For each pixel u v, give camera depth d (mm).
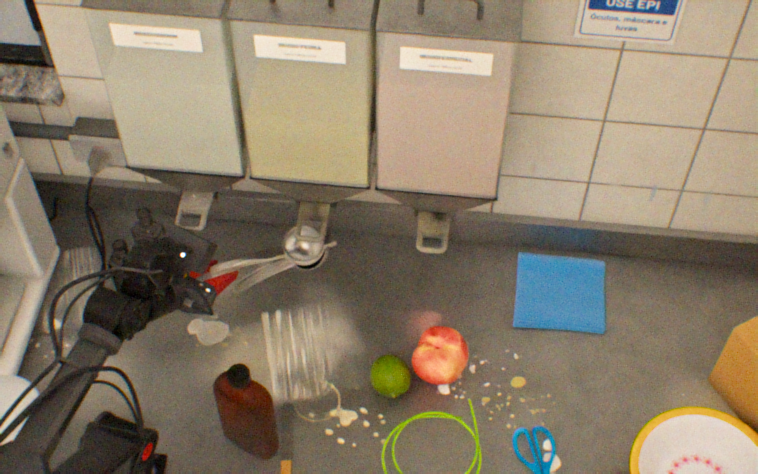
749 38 1531
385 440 1719
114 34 1355
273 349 1816
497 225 1902
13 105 1814
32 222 1768
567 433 1728
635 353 1816
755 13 1495
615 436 1726
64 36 1673
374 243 1947
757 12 1493
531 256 1912
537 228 1897
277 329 1840
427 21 1305
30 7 1647
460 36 1292
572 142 1740
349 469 1690
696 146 1716
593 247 1923
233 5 1320
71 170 1937
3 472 1296
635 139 1719
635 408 1755
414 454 1705
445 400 1762
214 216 1970
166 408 1750
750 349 1639
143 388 1772
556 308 1860
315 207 1636
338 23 1302
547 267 1906
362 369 1795
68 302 1869
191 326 1842
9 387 1648
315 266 1760
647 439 1674
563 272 1903
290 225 1968
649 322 1852
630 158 1755
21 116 1834
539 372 1793
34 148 1899
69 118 1825
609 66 1601
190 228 1611
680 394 1771
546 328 1840
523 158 1783
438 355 1721
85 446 1511
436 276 1906
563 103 1672
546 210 1883
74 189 1951
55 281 1895
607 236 1894
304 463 1695
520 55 1603
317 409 1751
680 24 1524
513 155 1780
